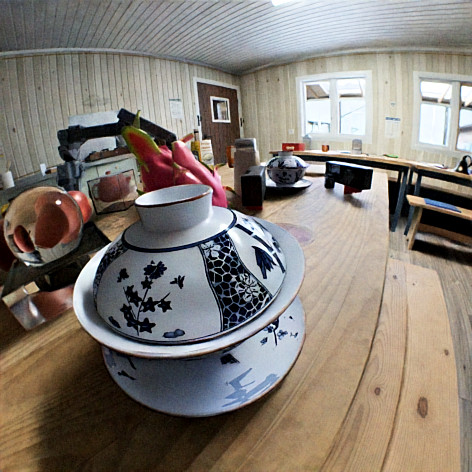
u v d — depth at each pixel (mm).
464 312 674
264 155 3575
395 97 1739
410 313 385
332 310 112
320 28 1401
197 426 60
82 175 381
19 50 802
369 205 286
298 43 1837
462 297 768
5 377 62
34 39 794
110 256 64
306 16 1215
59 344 94
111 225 293
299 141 3013
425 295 421
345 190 341
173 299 51
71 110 1489
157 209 61
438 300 390
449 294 828
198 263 57
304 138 2326
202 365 81
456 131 1388
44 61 1042
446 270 1025
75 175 350
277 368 73
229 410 55
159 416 64
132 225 79
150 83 2033
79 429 51
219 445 53
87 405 63
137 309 50
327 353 86
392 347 320
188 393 67
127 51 1621
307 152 1963
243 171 333
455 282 896
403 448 143
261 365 78
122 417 61
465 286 833
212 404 61
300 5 1050
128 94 1897
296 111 2790
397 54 1406
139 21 1143
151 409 54
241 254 62
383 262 148
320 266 155
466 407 303
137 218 309
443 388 196
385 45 1403
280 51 2135
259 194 236
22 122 1150
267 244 73
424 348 288
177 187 87
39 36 789
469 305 697
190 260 57
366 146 2331
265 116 3188
